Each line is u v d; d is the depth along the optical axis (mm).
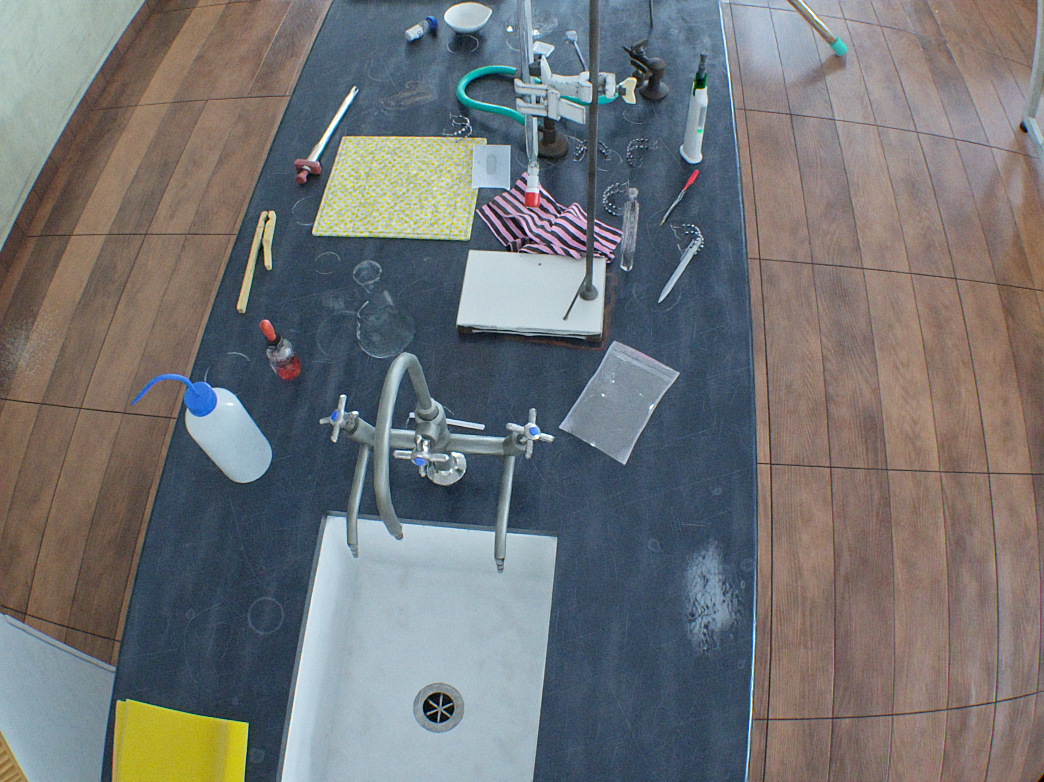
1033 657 1591
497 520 952
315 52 1519
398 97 1431
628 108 1384
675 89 1405
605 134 1355
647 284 1200
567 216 1228
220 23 2919
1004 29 2776
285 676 949
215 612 992
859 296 2127
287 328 1199
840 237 2228
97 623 1792
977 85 2564
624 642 951
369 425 1014
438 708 1134
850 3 2798
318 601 1040
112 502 1952
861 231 2236
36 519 1935
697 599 971
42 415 2092
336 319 1201
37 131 2415
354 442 1102
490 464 1075
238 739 894
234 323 1210
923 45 2673
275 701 934
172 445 1114
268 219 1307
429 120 1395
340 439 1105
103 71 2761
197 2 3025
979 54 2663
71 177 2558
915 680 1618
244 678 949
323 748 1052
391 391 752
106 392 2115
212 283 2272
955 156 2379
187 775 879
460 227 1266
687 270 1208
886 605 1715
